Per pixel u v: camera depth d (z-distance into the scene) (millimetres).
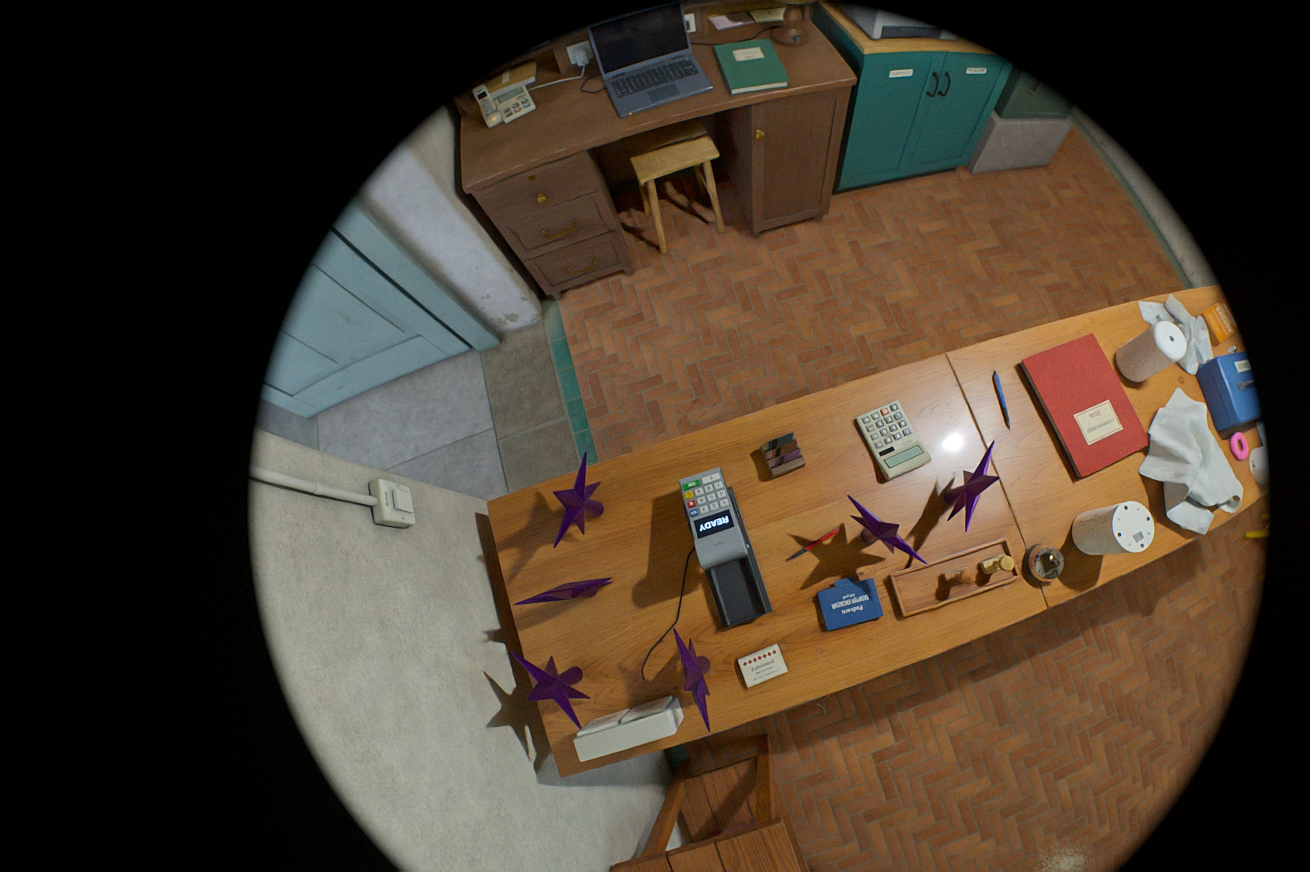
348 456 1922
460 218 1352
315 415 1957
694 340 1992
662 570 925
